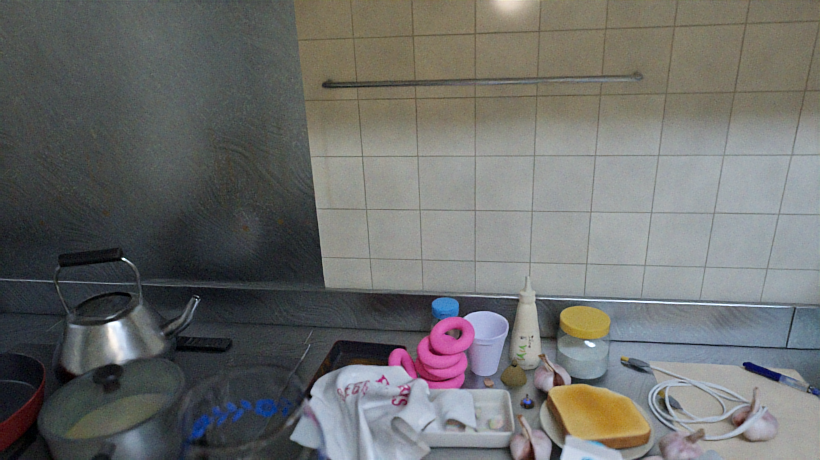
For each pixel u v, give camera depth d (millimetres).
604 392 842
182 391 761
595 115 913
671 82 877
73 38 998
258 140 1017
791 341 993
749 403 838
